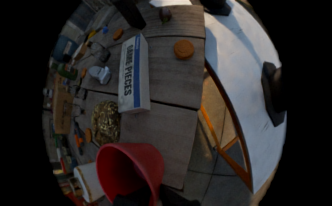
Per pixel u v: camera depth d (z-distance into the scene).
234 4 0.198
